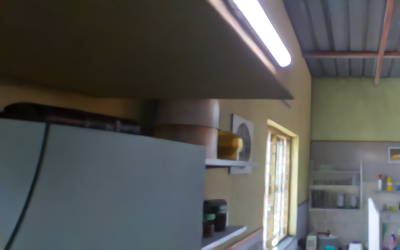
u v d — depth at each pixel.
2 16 0.437
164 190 0.633
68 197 0.440
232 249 1.754
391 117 4.673
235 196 1.812
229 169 1.709
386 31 3.190
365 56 3.924
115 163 0.505
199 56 0.522
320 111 4.706
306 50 3.903
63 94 0.776
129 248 0.541
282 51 0.574
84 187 0.457
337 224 4.506
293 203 3.653
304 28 3.389
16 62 0.605
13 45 0.527
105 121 0.617
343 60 4.174
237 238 1.847
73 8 0.386
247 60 0.540
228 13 0.402
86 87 0.742
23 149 0.399
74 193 0.446
